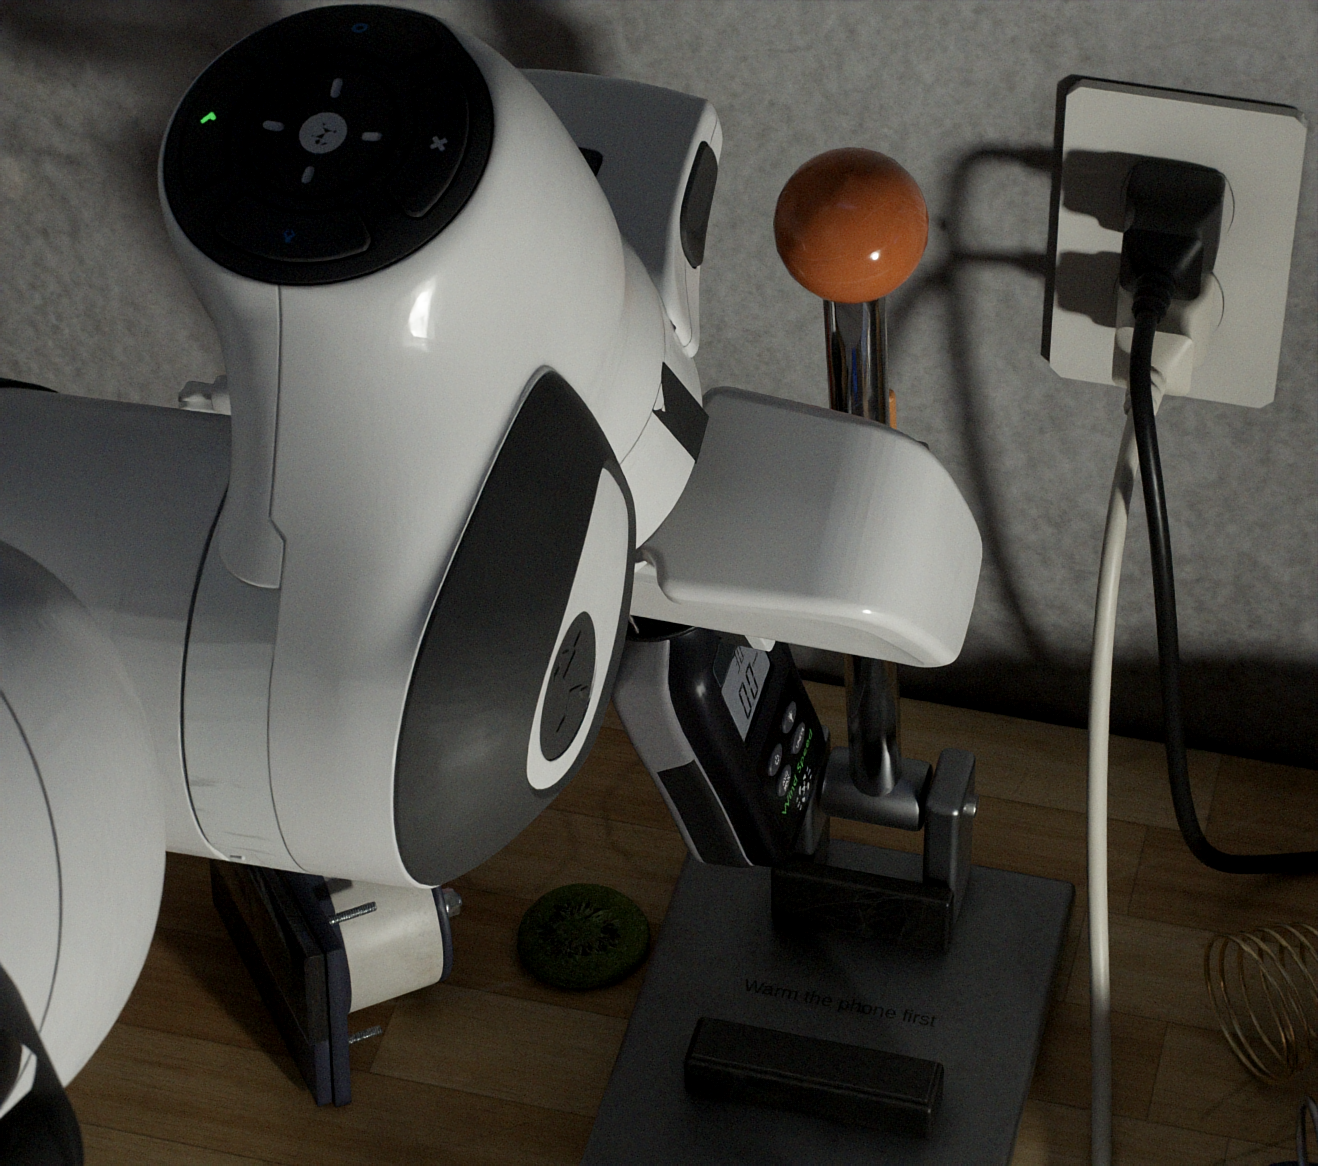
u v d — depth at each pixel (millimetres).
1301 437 1193
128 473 778
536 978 1233
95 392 1326
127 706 577
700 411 897
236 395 756
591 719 809
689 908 1229
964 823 1193
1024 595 1276
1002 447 1230
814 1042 1167
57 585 589
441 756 758
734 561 924
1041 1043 1209
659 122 907
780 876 1206
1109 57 1107
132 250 1271
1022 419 1219
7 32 1215
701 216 915
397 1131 1191
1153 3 1089
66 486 777
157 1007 1229
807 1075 1158
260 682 756
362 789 758
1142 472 1088
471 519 762
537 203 766
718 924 1224
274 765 761
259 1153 1186
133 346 1304
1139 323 1091
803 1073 1158
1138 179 1117
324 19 771
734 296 1213
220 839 783
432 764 758
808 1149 1160
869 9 1117
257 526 756
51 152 1248
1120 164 1128
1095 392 1202
